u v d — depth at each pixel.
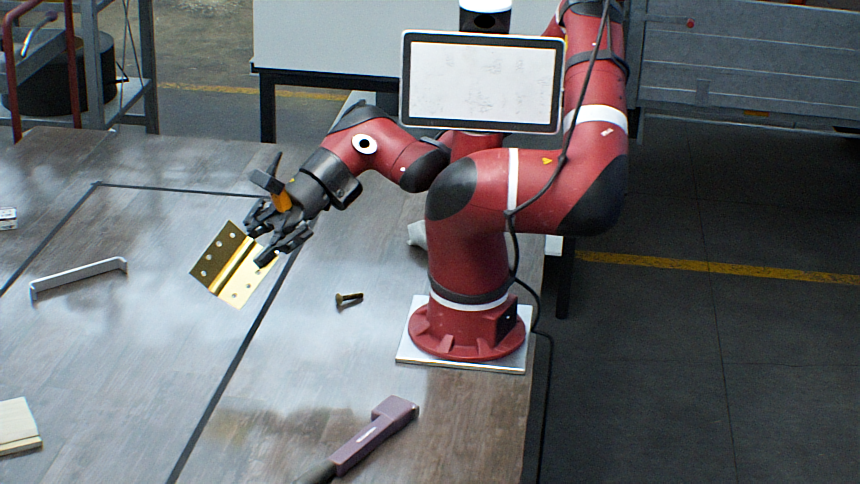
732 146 4.990
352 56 3.364
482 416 1.927
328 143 2.059
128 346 2.069
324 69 3.393
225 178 2.711
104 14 6.383
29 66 3.226
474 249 1.983
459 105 1.919
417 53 1.883
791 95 3.616
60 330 2.104
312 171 2.034
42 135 2.907
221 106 5.180
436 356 2.062
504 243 2.042
